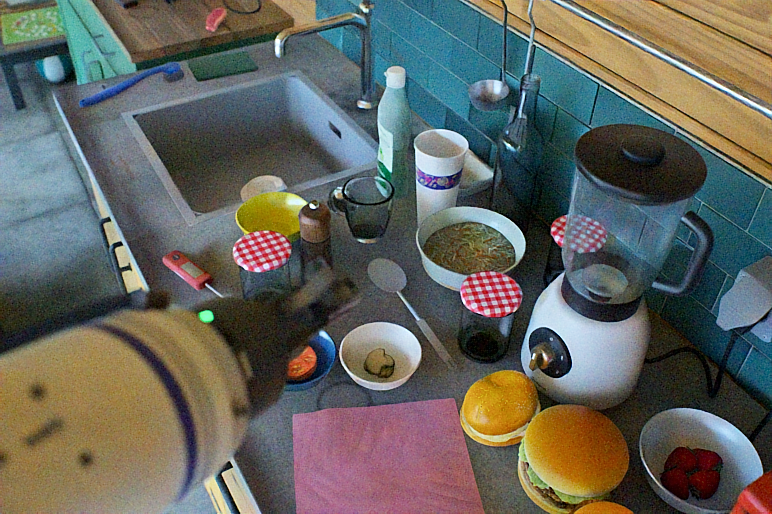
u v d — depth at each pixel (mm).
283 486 894
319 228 1045
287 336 439
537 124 1238
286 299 433
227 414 352
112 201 1326
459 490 891
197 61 1741
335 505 872
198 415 334
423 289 1169
